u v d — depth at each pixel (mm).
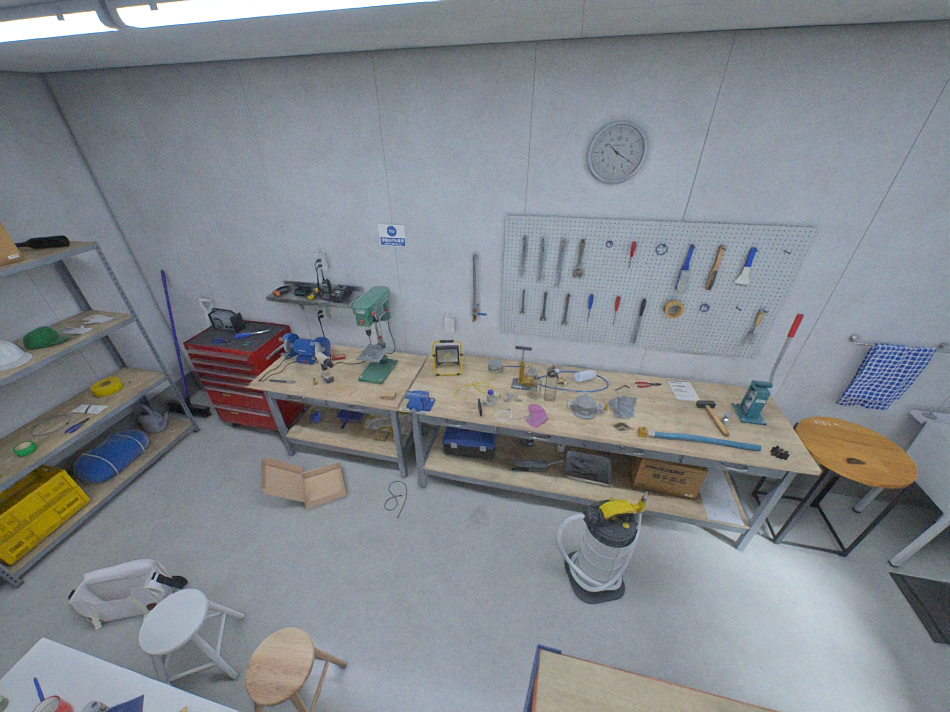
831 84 1800
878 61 1723
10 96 2586
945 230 1989
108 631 2284
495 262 2680
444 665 2117
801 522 2791
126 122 2775
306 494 3085
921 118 1787
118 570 2321
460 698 1996
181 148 2783
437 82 2182
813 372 2560
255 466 3342
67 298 3035
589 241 2430
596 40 1920
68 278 2992
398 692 2022
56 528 2751
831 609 2306
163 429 3597
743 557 2586
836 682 2013
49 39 1604
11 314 2726
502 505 2967
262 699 1648
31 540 2612
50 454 2601
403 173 2502
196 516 2935
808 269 2240
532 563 2584
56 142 2853
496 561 2601
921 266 2098
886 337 2335
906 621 2241
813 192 2039
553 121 2150
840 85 1795
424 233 2690
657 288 2486
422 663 2127
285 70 2336
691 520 2601
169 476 3266
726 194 2139
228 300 3485
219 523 2881
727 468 2226
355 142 2468
